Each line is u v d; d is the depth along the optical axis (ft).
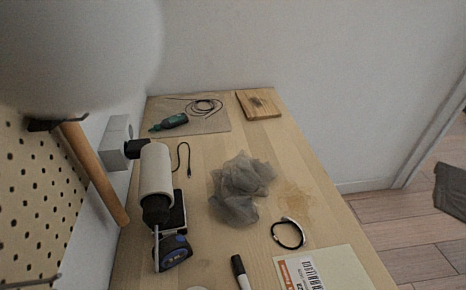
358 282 1.584
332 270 1.642
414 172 5.383
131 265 1.691
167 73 3.276
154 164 1.522
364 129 4.458
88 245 1.401
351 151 4.806
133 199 2.112
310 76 3.595
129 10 0.203
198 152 2.551
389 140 4.744
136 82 0.246
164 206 1.348
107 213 1.706
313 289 1.552
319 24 3.122
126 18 0.202
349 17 3.115
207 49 3.139
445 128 4.577
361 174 5.346
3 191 0.813
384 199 5.559
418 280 4.267
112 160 1.726
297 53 3.337
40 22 0.170
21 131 0.925
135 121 2.715
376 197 5.603
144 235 1.858
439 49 3.589
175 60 3.176
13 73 0.185
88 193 1.471
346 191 5.620
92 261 1.425
